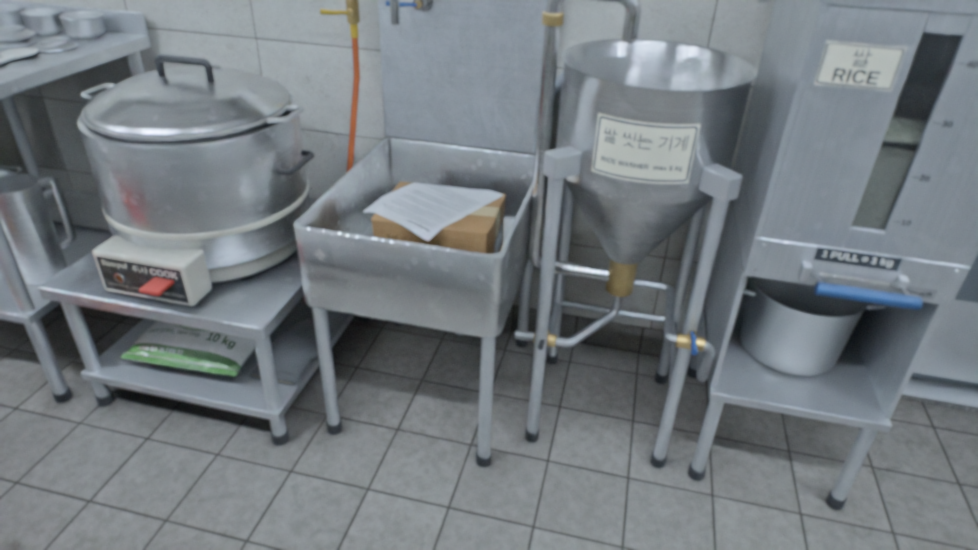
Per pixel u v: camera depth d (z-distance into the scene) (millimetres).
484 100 1754
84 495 1571
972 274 1811
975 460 1753
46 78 1592
